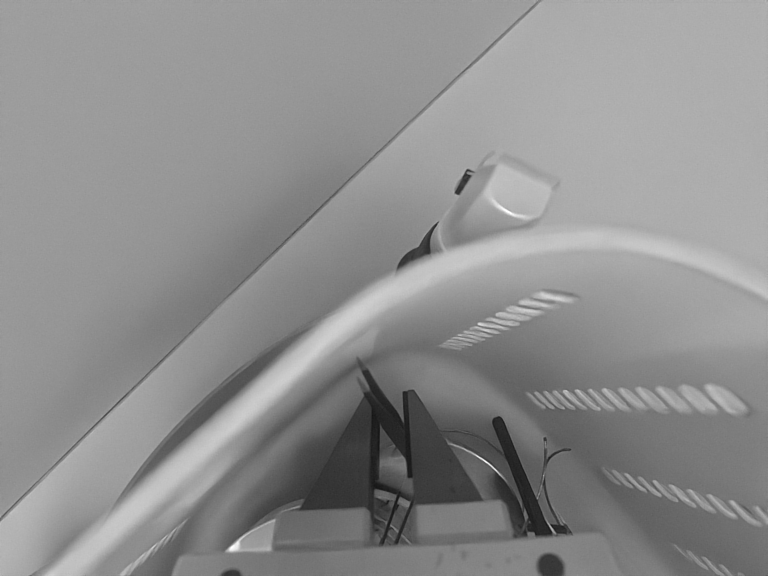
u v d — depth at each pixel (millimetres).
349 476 158
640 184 307
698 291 93
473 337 201
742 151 314
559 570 113
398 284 81
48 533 259
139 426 270
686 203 307
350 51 174
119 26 93
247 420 77
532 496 243
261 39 130
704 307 97
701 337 108
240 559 124
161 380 274
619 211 303
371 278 289
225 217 199
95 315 174
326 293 286
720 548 188
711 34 326
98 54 94
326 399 261
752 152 315
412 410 185
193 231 185
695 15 328
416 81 256
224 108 141
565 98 313
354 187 297
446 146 304
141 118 117
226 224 205
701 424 136
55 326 158
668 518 209
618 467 213
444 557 120
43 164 104
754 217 308
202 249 205
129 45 98
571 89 314
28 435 206
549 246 84
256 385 78
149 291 195
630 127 312
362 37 173
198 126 138
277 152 191
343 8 149
